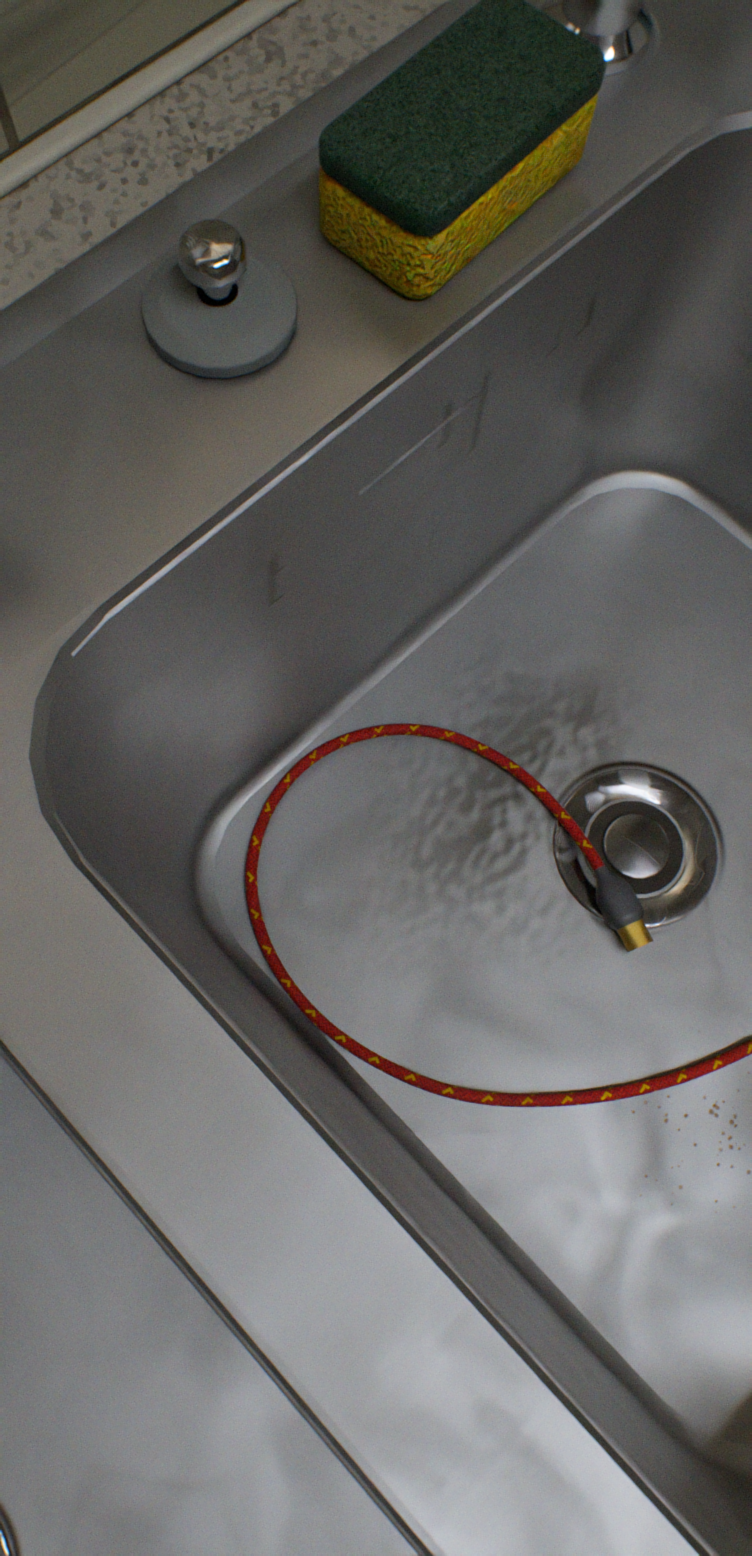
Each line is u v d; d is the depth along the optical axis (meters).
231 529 0.263
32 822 0.231
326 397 0.268
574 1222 0.357
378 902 0.391
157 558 0.253
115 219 0.289
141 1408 0.337
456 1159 0.363
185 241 0.250
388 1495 0.192
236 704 0.344
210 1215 0.206
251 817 0.401
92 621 0.248
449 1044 0.375
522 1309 0.251
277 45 0.311
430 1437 0.195
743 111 0.303
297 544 0.295
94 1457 0.333
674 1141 0.366
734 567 0.440
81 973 0.221
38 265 0.283
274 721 0.381
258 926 0.381
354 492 0.298
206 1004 0.220
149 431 0.264
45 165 0.291
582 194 0.291
